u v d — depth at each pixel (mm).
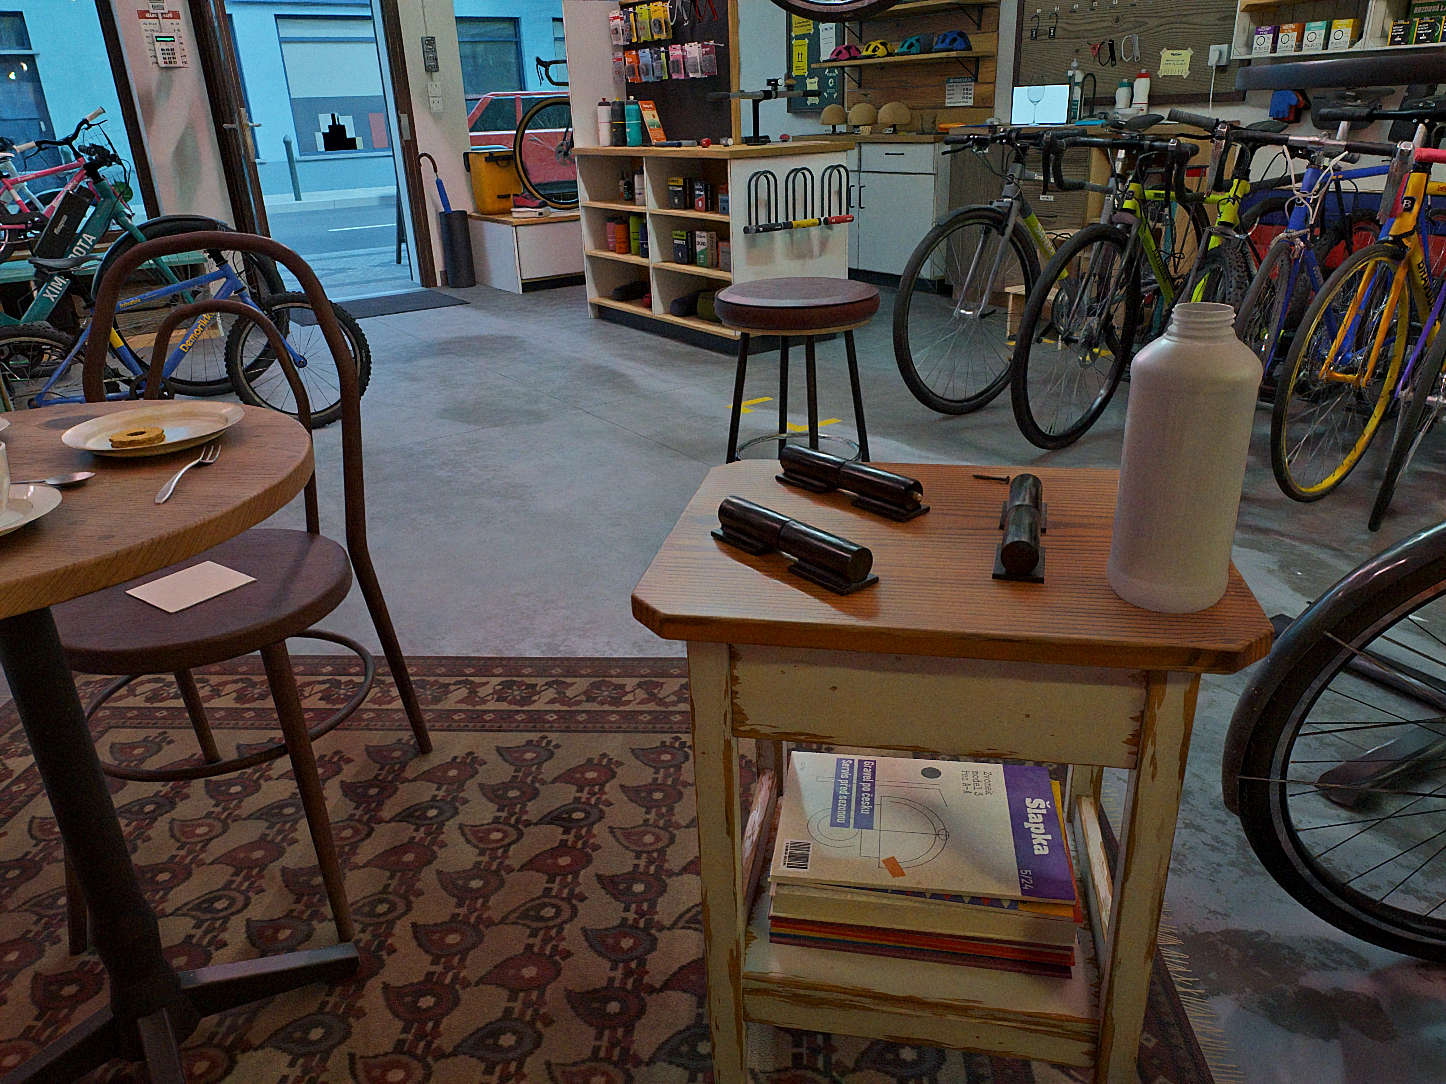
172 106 5803
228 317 6138
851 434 3509
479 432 3701
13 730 1956
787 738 875
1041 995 961
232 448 1043
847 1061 1211
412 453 3499
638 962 1364
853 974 992
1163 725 792
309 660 2166
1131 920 867
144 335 5484
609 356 4769
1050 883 975
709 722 874
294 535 1576
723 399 3992
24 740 1922
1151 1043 1218
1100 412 3369
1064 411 3666
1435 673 1961
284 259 1491
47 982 1371
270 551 1521
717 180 4924
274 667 1326
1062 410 3679
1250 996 1282
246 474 963
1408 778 1669
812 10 2096
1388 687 1922
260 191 5249
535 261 6490
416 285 7036
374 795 1724
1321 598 1089
